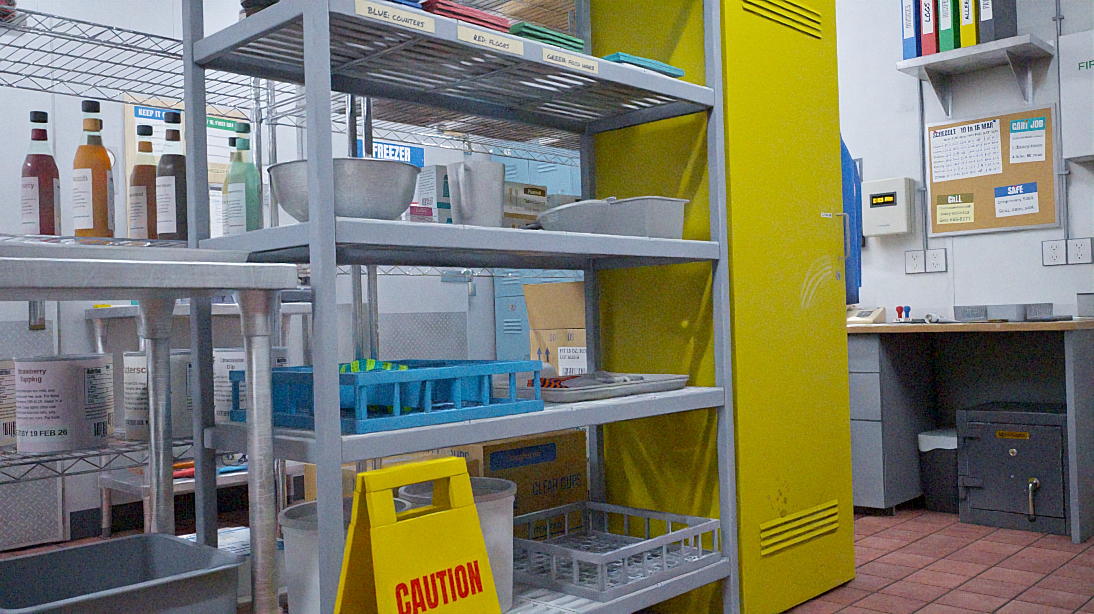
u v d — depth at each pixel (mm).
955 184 3964
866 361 3675
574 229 2188
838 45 4333
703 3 2387
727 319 2371
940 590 2703
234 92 4282
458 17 1825
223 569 1449
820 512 2680
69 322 3747
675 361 2526
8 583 1538
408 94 2219
